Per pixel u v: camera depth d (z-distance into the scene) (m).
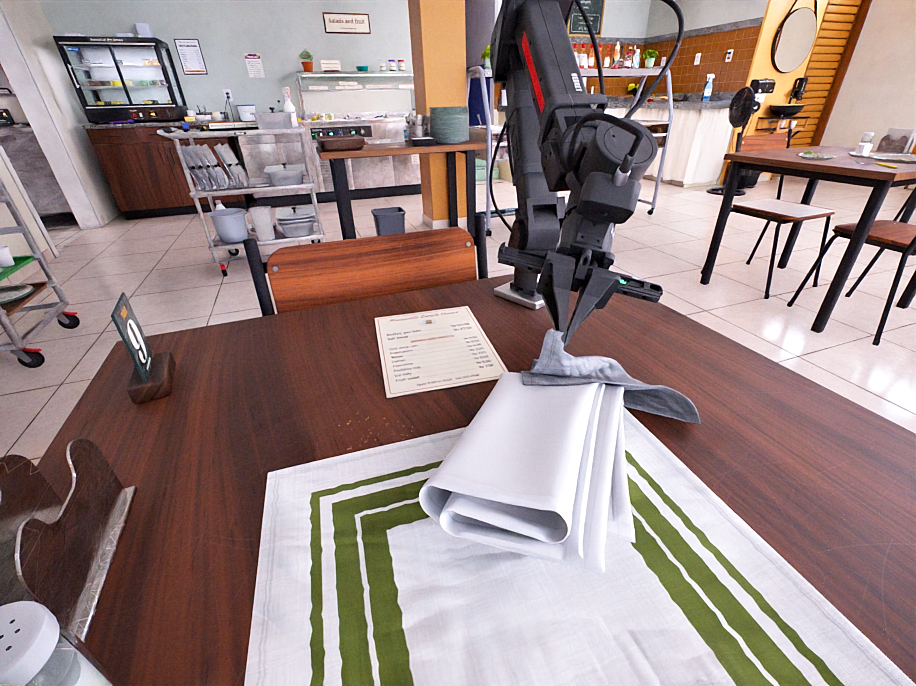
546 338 0.411
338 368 0.536
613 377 0.498
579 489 0.299
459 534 0.277
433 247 0.829
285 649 0.261
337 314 0.672
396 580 0.297
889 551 0.308
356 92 5.214
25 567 0.241
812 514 0.337
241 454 0.408
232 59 4.664
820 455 0.391
